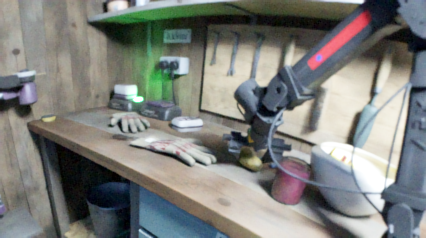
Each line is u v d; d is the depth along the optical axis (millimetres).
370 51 480
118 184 1464
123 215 1277
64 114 1206
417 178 243
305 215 480
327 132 685
